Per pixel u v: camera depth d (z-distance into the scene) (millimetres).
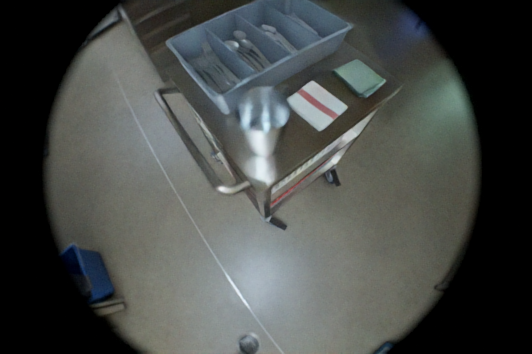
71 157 1527
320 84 598
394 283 1100
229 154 515
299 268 1166
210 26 610
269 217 1135
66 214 1328
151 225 1291
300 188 1133
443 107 1604
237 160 507
